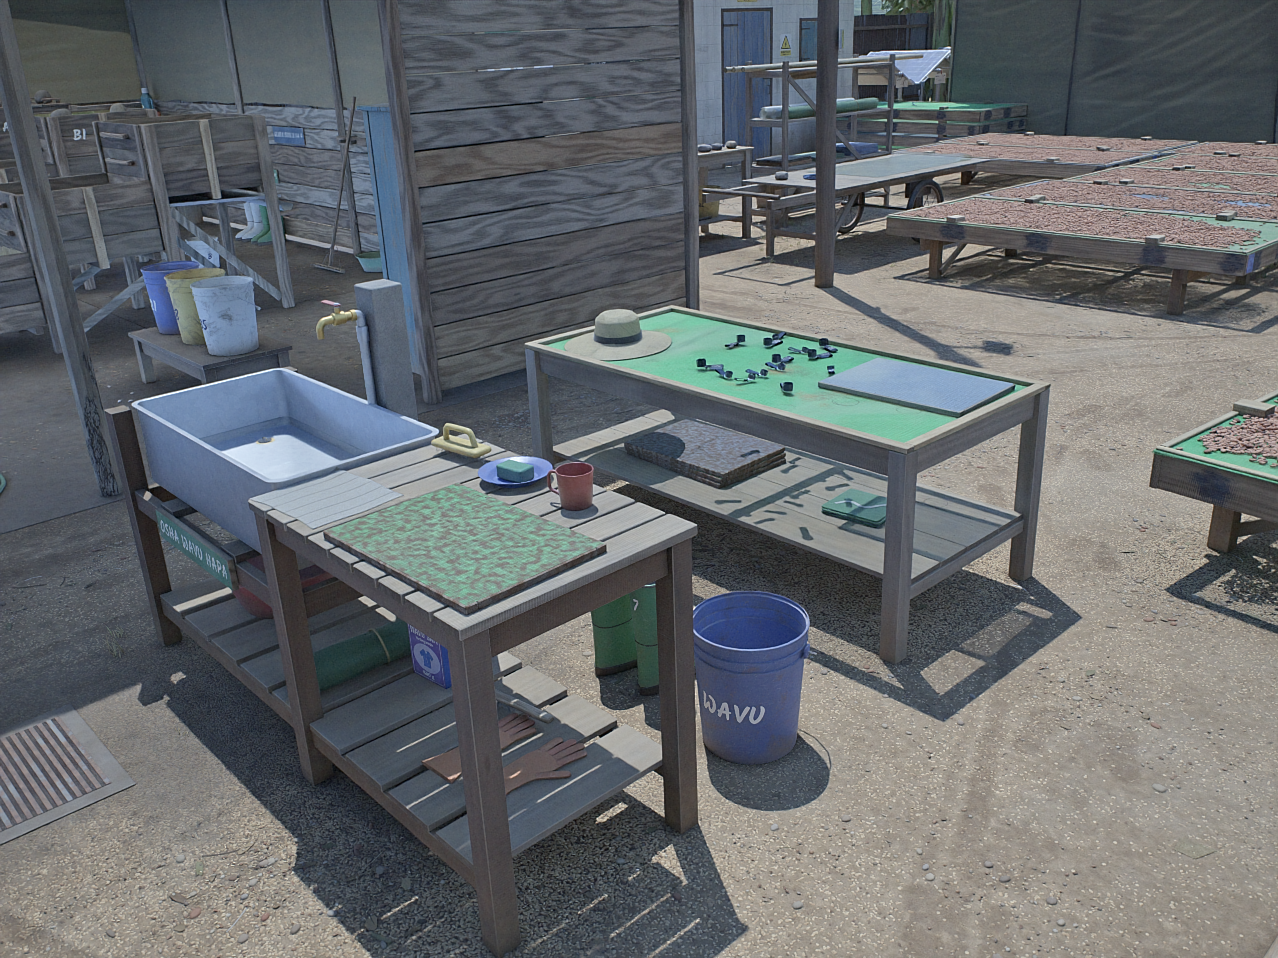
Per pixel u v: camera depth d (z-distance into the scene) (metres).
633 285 6.649
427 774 2.602
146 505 3.326
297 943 2.372
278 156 10.643
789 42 15.520
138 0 12.067
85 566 4.160
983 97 14.976
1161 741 2.913
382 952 2.339
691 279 6.940
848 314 7.318
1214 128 12.979
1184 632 3.419
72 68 12.056
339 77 9.426
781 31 15.359
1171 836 2.576
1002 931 2.328
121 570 4.116
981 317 7.112
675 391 3.715
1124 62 13.511
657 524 2.393
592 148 6.177
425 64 5.352
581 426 5.431
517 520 2.396
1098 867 2.492
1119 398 5.515
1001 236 7.640
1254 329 6.601
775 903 2.427
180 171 7.425
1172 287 6.944
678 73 6.475
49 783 2.919
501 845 2.228
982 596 3.676
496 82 5.648
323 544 2.364
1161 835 2.581
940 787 2.773
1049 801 2.708
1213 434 3.726
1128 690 3.138
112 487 4.795
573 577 2.177
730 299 7.853
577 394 5.916
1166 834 2.583
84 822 2.773
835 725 3.035
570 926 2.387
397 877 2.548
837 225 8.889
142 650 3.559
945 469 4.732
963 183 12.829
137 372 6.641
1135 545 3.984
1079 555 3.932
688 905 2.432
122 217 7.245
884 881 2.477
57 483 4.968
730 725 2.846
